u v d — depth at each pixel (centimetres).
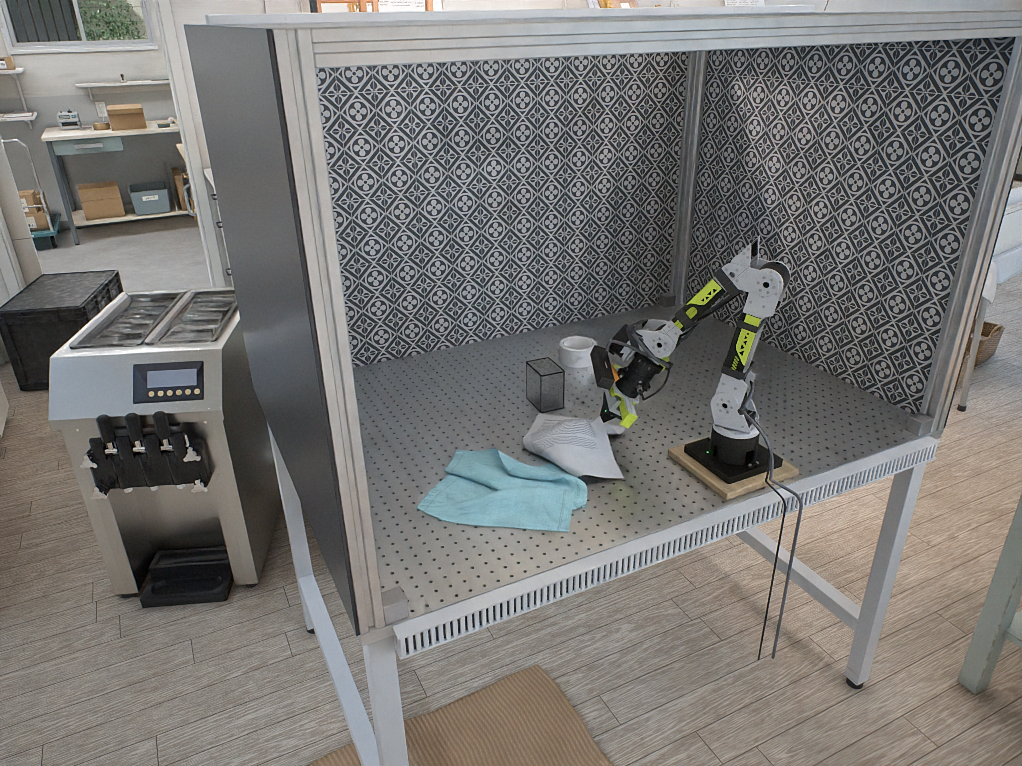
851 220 177.5
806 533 263.2
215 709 200.2
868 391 183.6
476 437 167.3
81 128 608.4
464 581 125.3
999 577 186.7
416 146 185.4
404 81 178.0
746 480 147.3
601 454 157.7
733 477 145.9
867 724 192.8
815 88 178.7
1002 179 141.5
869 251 174.8
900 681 204.9
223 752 188.5
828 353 192.4
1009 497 280.4
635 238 226.7
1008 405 344.7
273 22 125.5
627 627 224.4
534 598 124.8
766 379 191.1
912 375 171.5
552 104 197.4
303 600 217.6
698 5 572.4
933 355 165.7
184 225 668.8
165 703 202.2
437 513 141.6
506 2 505.9
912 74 156.2
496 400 183.1
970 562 248.1
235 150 120.6
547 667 211.2
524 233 208.8
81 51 616.2
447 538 135.2
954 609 229.0
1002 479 291.1
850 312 183.4
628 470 154.3
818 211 185.6
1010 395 353.4
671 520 139.0
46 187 643.8
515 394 185.8
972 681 200.2
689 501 144.2
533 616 229.1
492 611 121.1
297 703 201.5
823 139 179.7
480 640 220.7
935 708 196.8
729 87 203.7
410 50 84.1
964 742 187.6
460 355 207.5
